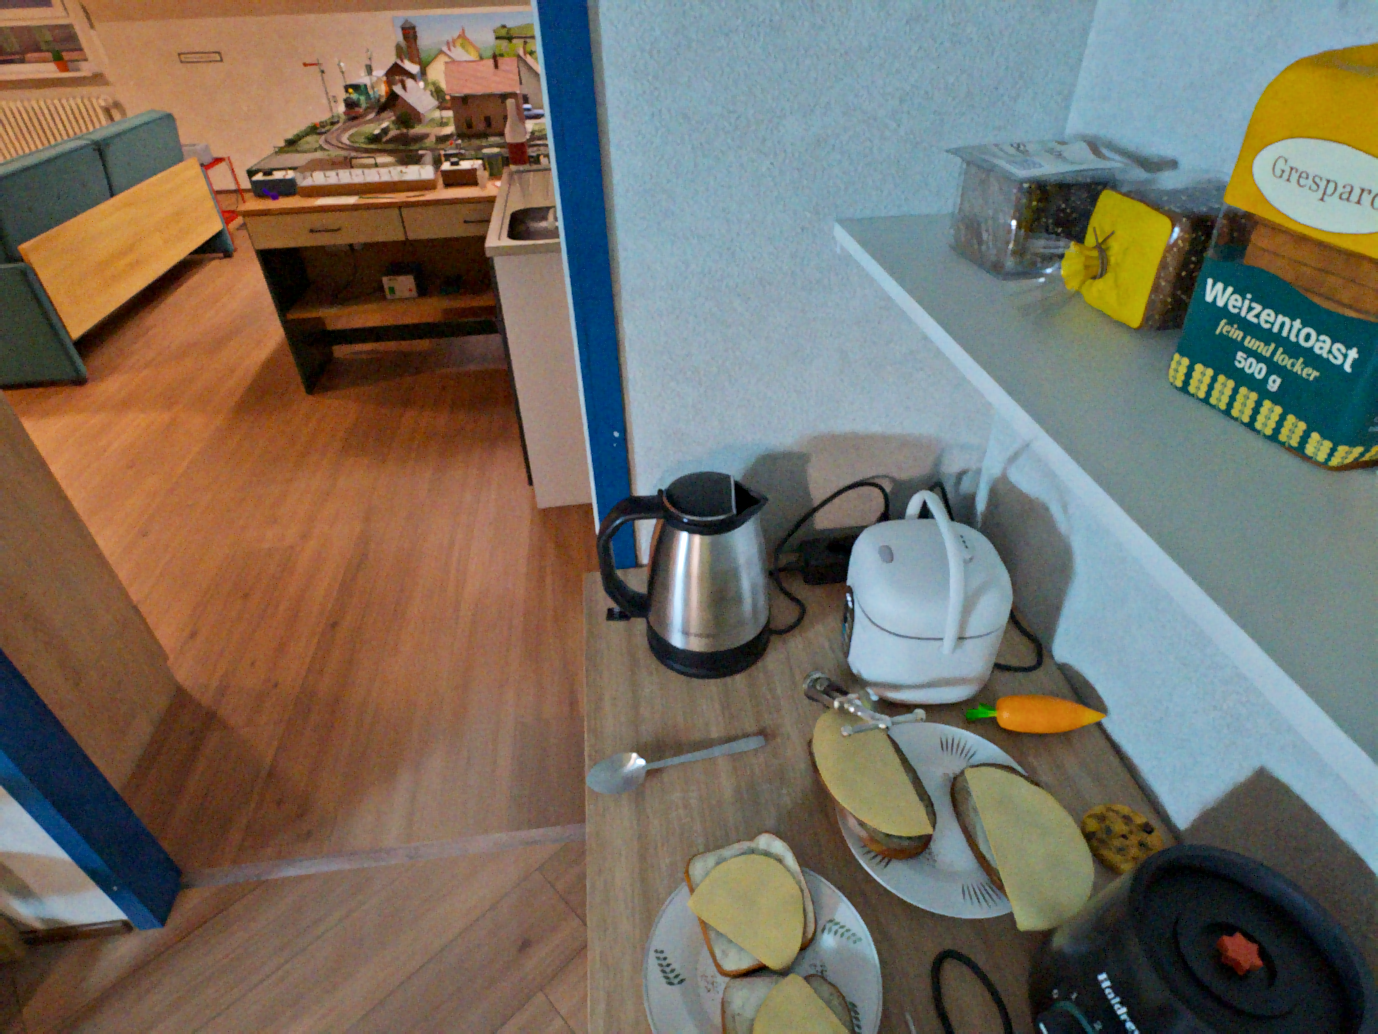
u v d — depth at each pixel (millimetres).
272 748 1838
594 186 781
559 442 2472
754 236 838
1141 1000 489
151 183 4139
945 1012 615
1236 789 656
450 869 1579
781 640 962
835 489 1058
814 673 875
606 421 944
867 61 749
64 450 3026
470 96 3540
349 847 1625
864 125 783
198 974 1428
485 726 1873
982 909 670
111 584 1781
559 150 757
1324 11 516
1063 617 898
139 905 1445
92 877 1376
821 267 867
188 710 1940
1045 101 790
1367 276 380
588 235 809
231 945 1468
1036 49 760
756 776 804
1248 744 639
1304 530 377
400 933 1478
